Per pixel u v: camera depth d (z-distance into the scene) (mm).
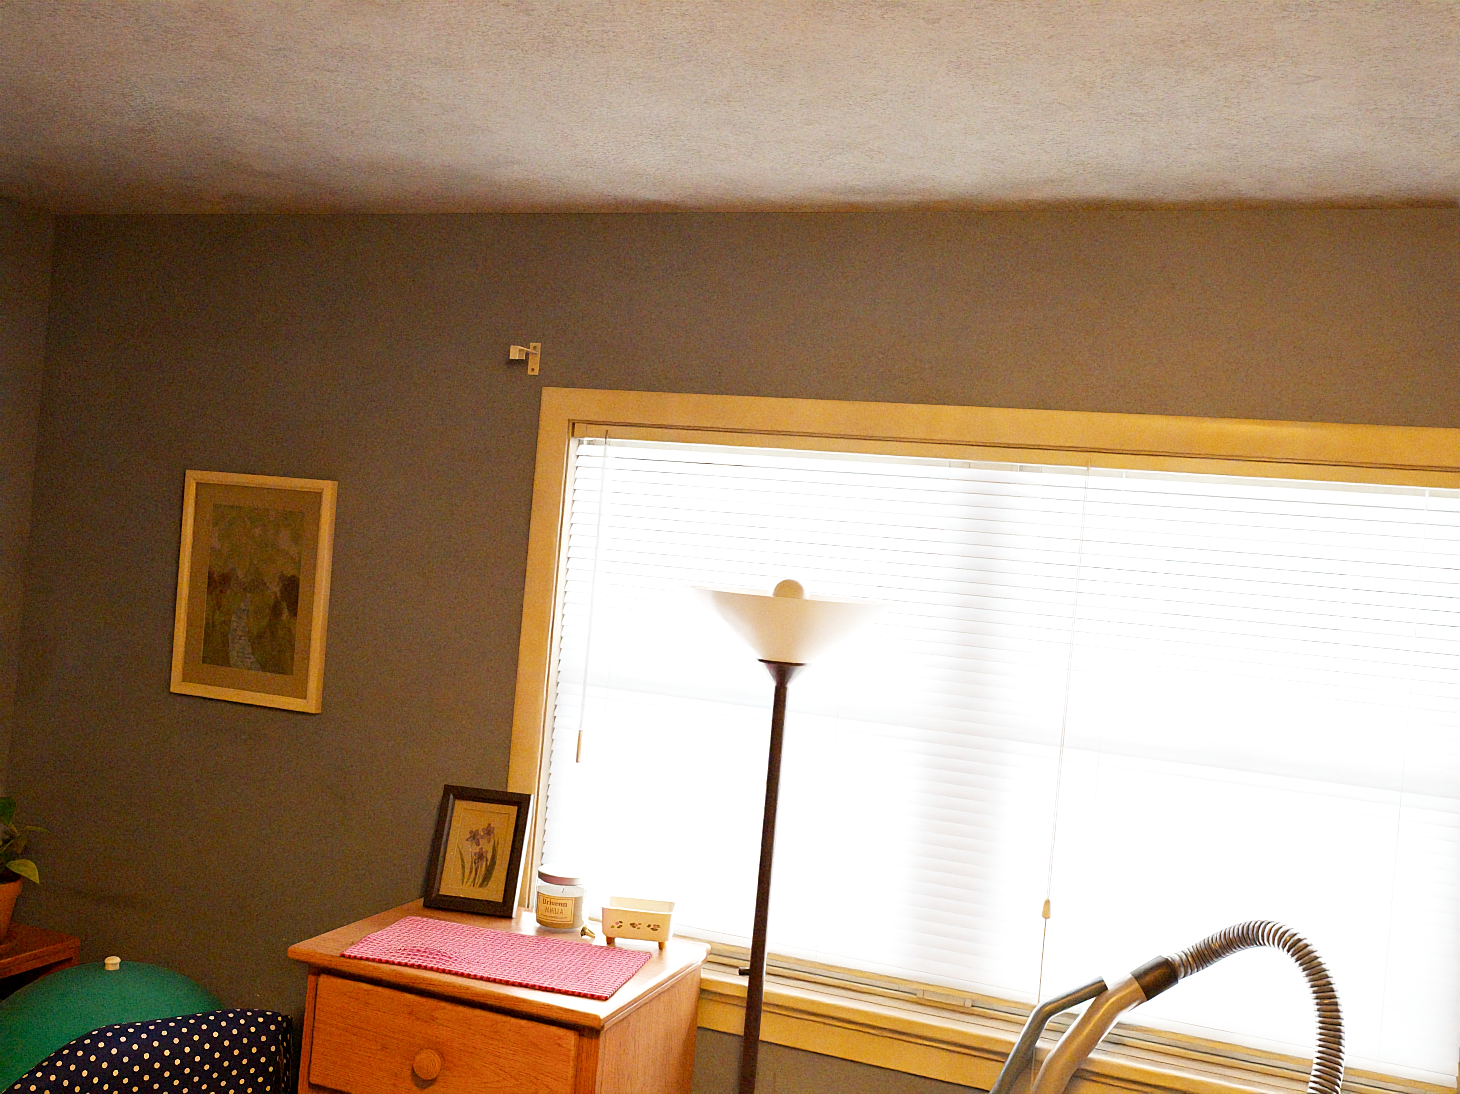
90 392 3006
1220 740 2183
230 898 2836
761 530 2472
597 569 2575
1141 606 2233
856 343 2402
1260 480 2238
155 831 2909
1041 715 2283
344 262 2783
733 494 2489
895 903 2372
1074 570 2276
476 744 2644
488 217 2669
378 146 2259
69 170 2623
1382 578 2121
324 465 2786
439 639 2680
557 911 2390
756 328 2468
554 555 2588
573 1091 2046
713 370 2495
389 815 2708
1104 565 2253
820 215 2432
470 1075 2095
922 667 2366
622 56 1736
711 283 2501
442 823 2504
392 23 1691
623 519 2568
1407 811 2095
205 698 2873
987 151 1998
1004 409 2293
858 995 2388
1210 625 2196
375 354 2751
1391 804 2095
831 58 1679
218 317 2890
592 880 2564
